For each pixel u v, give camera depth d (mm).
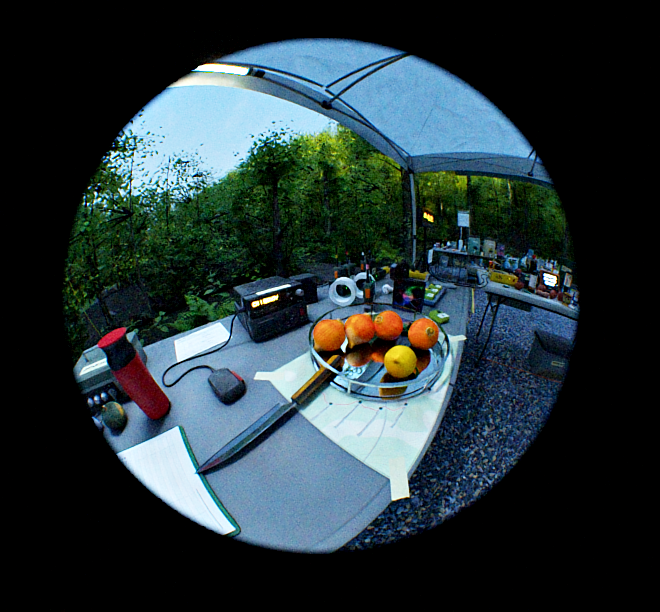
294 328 534
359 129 871
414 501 282
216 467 130
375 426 210
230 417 228
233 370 350
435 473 387
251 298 429
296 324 544
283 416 242
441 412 201
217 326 556
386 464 144
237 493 99
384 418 221
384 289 766
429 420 194
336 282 651
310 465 157
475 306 1995
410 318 531
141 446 96
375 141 1028
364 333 381
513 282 714
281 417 240
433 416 198
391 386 236
